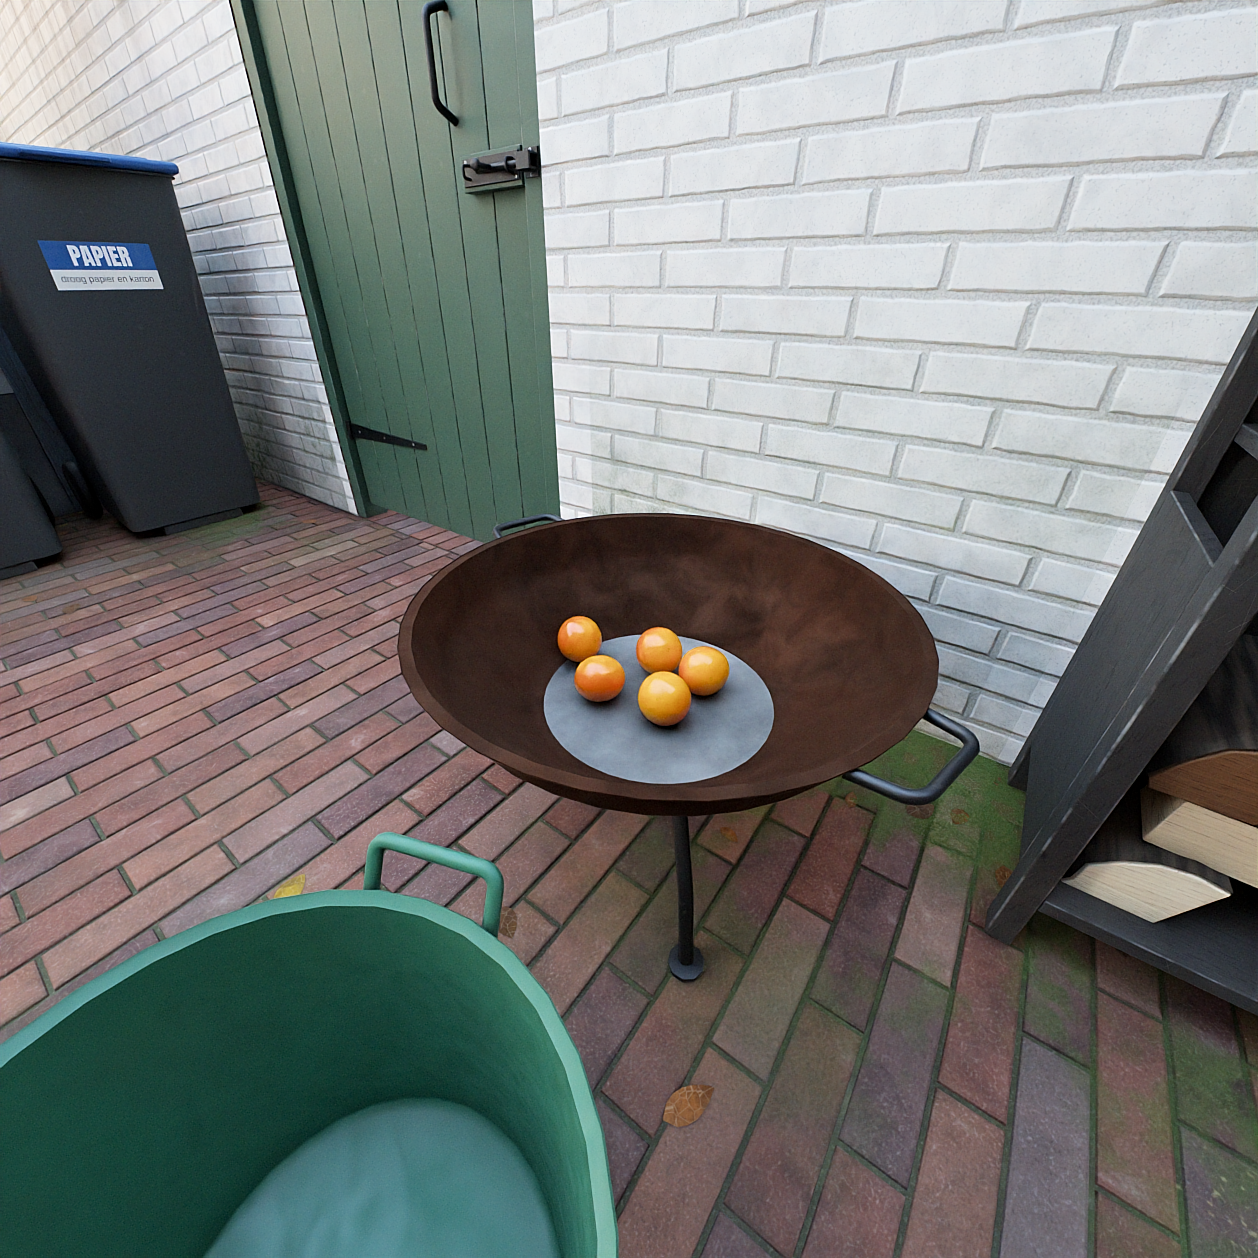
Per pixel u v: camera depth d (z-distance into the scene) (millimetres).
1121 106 531
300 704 1029
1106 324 610
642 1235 441
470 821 802
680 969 619
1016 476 726
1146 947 549
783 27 663
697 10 706
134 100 1623
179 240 1492
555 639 782
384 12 1015
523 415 1261
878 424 801
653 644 707
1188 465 584
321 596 1394
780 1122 506
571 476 1214
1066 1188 462
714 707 685
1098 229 581
